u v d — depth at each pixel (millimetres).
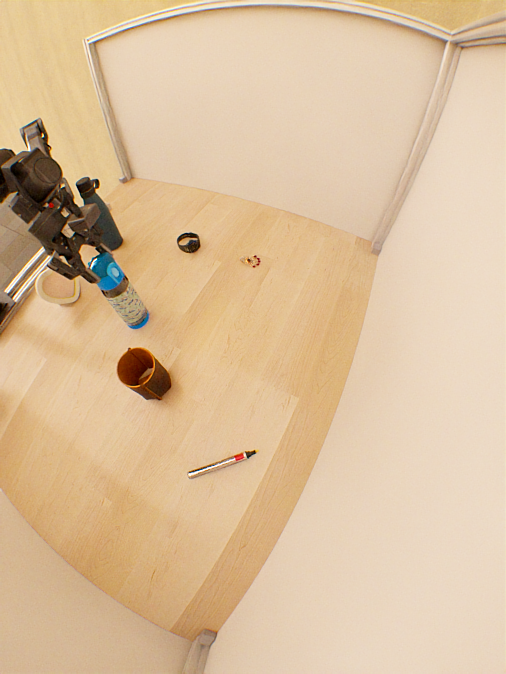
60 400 522
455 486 106
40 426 485
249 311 637
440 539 89
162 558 362
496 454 86
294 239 763
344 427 403
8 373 549
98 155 1053
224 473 457
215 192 898
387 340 380
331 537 220
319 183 687
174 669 155
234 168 774
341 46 329
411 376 246
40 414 500
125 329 617
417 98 351
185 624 279
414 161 466
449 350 187
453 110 264
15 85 683
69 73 622
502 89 105
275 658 107
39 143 496
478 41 106
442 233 275
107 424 500
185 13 333
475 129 187
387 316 429
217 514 415
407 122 414
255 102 545
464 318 177
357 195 658
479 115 172
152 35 412
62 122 904
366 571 128
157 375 467
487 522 65
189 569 353
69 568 311
